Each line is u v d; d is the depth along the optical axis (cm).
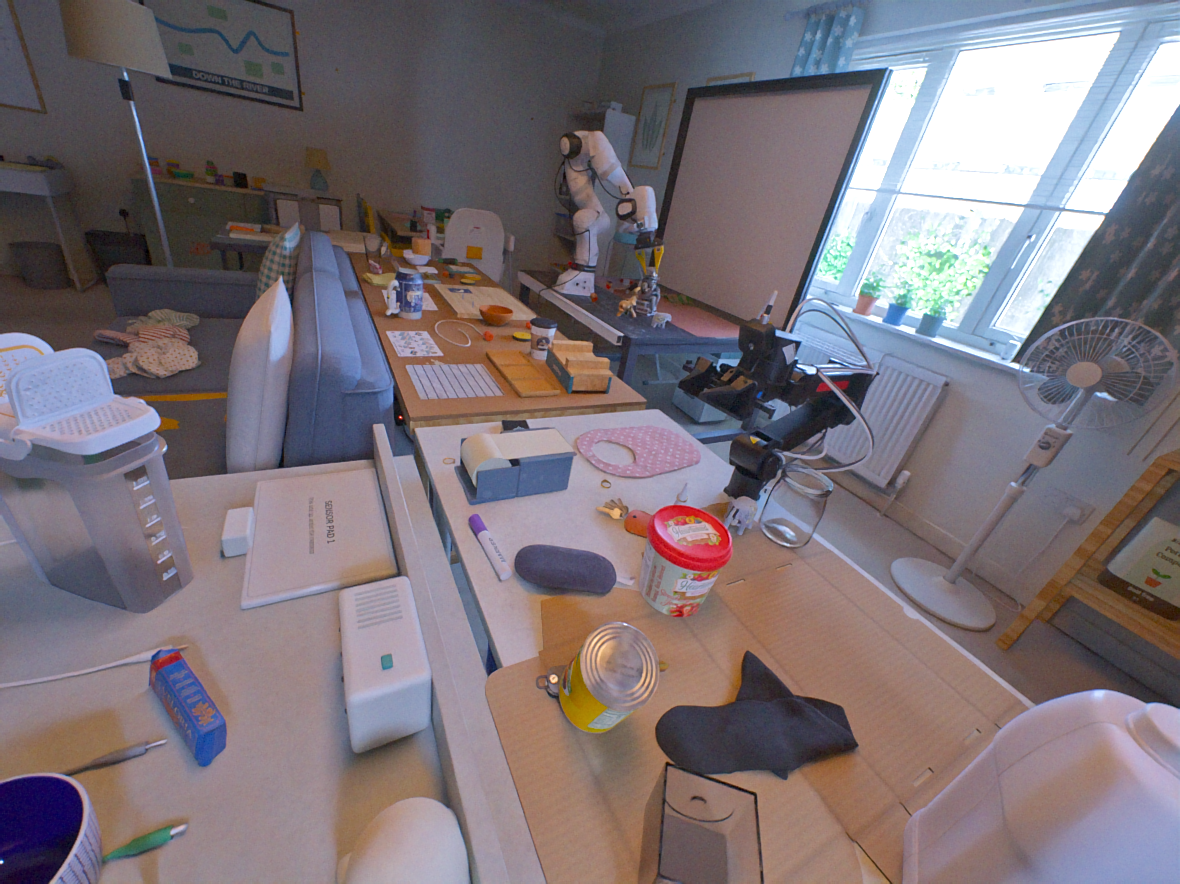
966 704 58.0
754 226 237.9
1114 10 163.7
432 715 45.0
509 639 55.6
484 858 32.2
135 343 156.7
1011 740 34.0
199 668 46.8
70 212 327.4
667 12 349.0
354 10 342.6
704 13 318.9
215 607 52.9
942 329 224.6
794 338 71.7
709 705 52.1
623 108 408.4
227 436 100.9
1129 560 152.6
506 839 38.9
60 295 312.0
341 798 39.5
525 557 64.9
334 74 354.5
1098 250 164.0
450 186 426.4
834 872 40.5
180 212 321.0
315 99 356.5
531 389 120.7
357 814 38.7
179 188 315.0
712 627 61.9
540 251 494.2
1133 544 152.5
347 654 41.7
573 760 44.8
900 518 234.5
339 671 48.9
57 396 41.8
